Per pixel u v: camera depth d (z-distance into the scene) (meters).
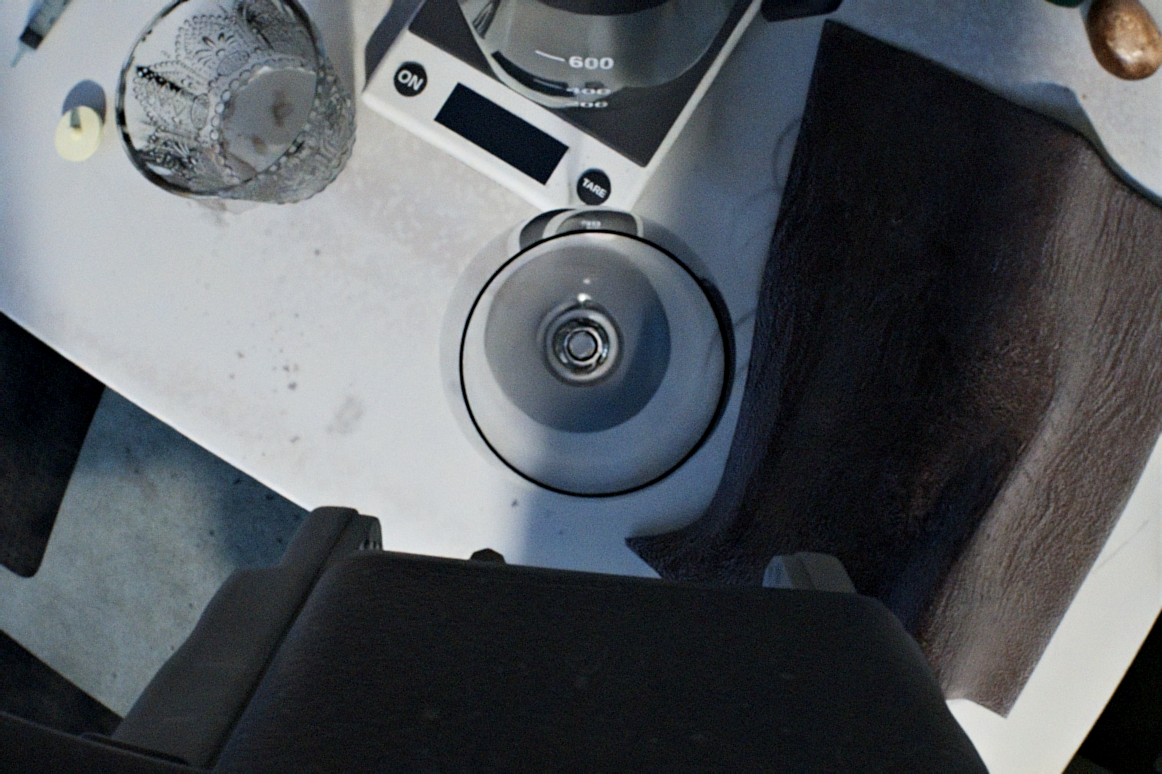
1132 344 0.430
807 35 0.421
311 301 0.428
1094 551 0.438
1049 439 0.425
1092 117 0.425
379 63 0.400
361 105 0.421
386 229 0.426
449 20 0.392
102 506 1.339
